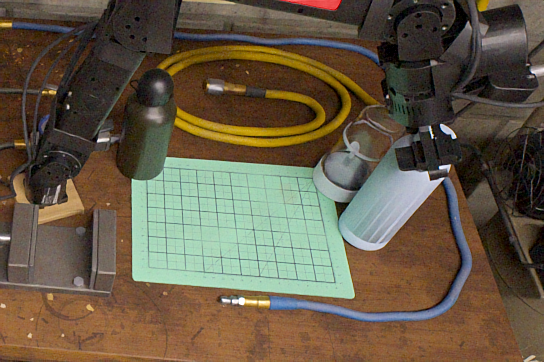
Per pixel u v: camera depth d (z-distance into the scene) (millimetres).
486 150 1446
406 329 888
